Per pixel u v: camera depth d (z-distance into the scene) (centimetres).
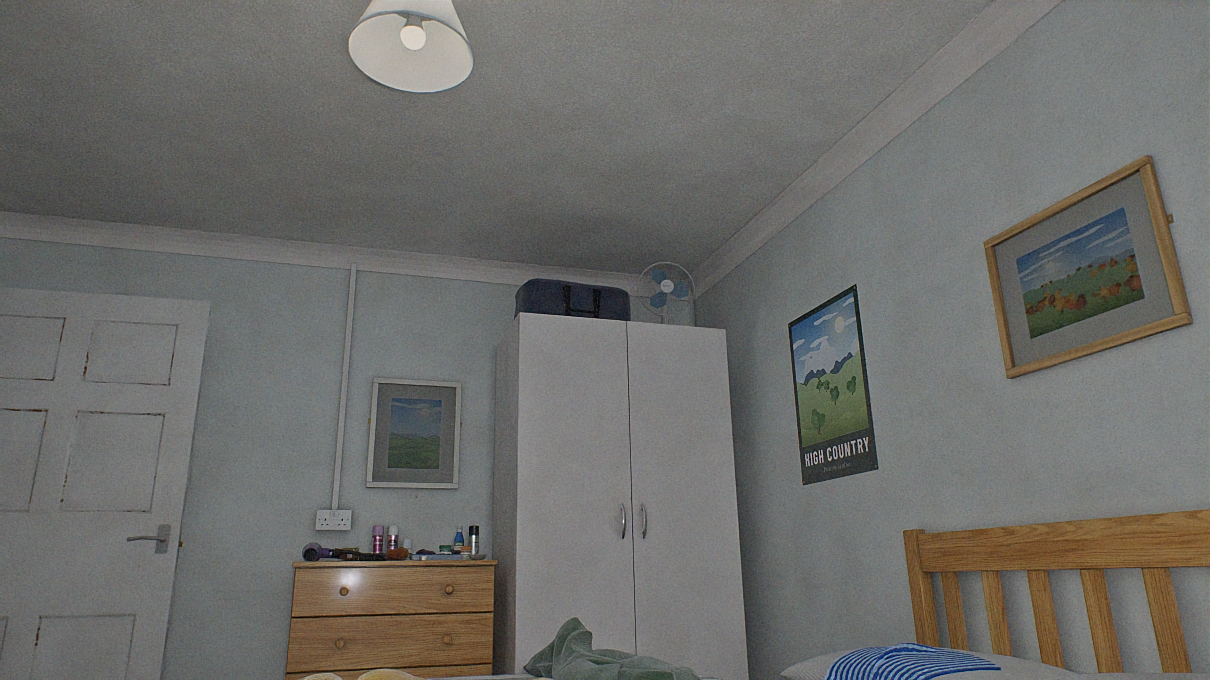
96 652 299.3
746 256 381.9
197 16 226.6
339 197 334.3
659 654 319.6
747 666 329.0
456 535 361.4
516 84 260.2
